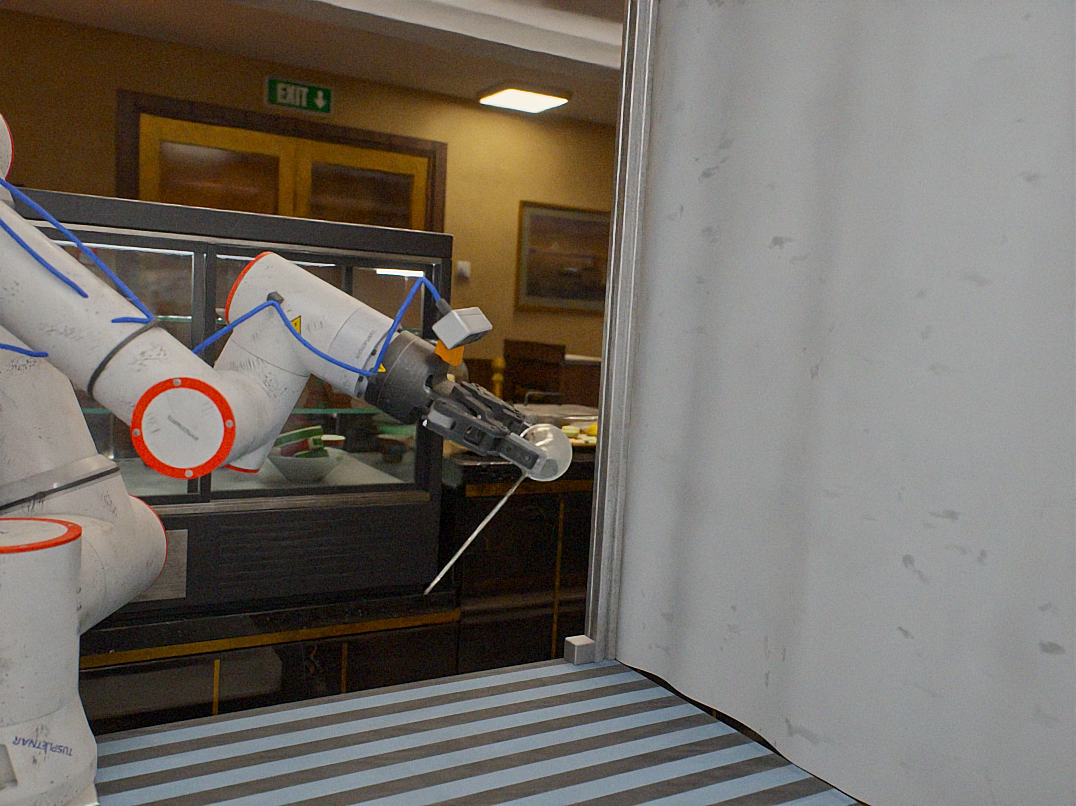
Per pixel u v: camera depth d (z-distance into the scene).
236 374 0.816
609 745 0.954
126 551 0.898
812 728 0.921
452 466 1.788
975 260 0.783
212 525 1.556
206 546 1.555
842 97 0.907
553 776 0.883
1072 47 0.724
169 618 1.541
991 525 0.776
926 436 0.820
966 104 0.790
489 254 5.668
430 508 1.749
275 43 4.599
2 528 0.801
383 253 1.653
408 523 1.730
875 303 0.862
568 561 1.926
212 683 1.594
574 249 5.944
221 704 1.605
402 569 1.732
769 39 0.987
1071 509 0.714
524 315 5.830
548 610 1.914
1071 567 0.713
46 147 4.477
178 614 1.563
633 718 1.022
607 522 1.167
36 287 0.733
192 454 0.736
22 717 0.758
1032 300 0.748
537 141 5.750
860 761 0.874
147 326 0.755
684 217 1.101
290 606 1.633
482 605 1.837
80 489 0.886
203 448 0.735
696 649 1.079
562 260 5.909
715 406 1.053
